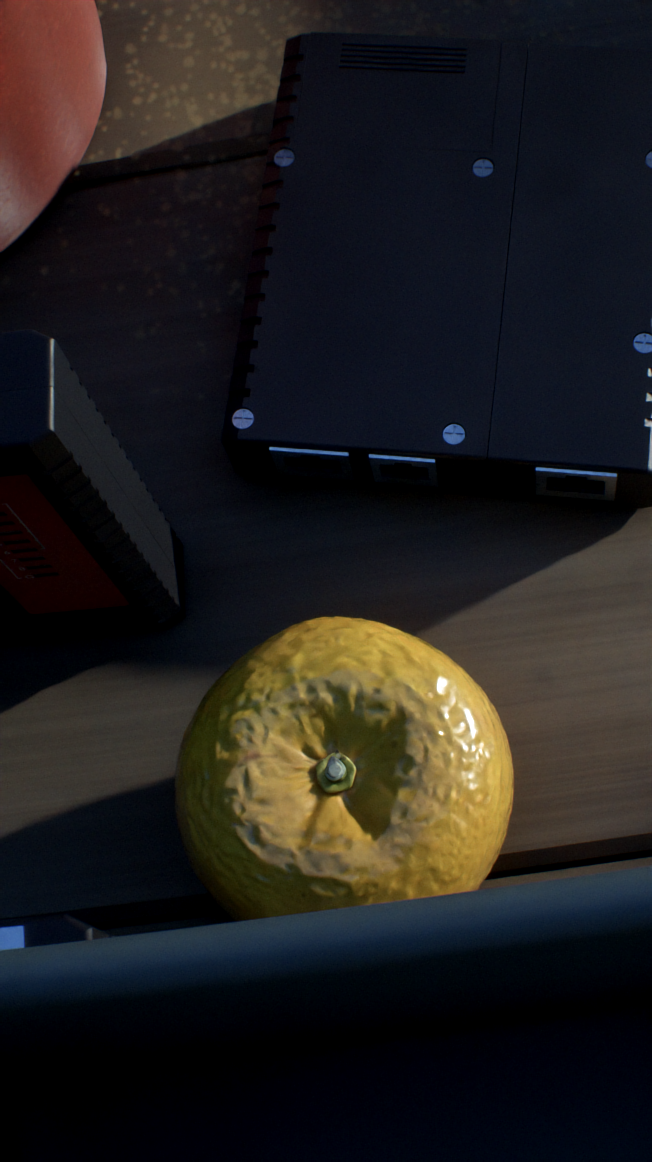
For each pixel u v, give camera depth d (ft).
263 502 1.250
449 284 1.204
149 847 1.180
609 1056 0.398
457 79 1.258
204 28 1.392
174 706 1.210
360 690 1.027
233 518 1.249
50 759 1.209
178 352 1.298
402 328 1.198
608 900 0.246
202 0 1.402
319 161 1.248
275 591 1.227
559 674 1.182
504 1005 0.349
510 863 1.151
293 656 1.044
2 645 1.241
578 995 0.348
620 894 0.246
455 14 1.366
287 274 1.221
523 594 1.204
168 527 1.194
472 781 1.014
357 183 1.239
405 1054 0.403
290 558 1.234
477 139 1.240
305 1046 0.401
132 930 1.169
